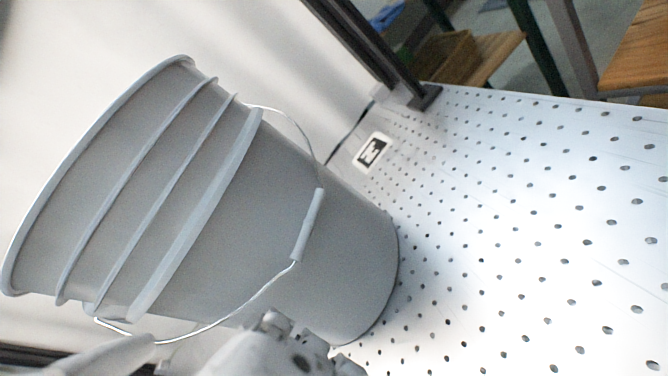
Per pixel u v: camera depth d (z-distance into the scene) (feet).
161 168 0.635
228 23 1.803
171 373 2.921
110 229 0.599
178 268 0.697
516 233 0.871
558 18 1.441
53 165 1.982
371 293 1.065
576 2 3.943
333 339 1.120
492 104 1.236
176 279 0.710
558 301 0.704
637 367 0.553
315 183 0.981
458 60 2.810
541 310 0.722
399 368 0.949
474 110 1.308
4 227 2.055
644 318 0.578
